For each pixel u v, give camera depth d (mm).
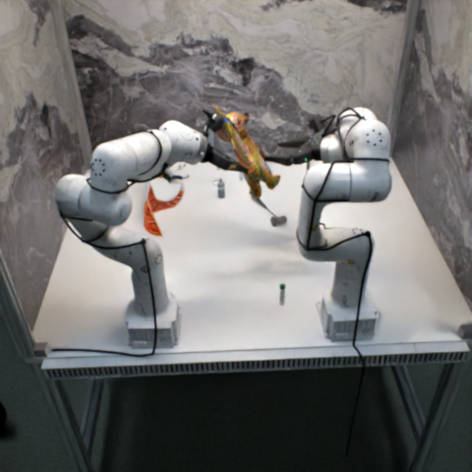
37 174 1492
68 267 1598
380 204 1802
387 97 1914
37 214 1479
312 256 1234
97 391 1882
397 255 1599
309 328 1388
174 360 1323
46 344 1336
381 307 1438
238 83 1865
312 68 1840
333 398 2090
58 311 1459
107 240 1251
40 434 2004
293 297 1476
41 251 1499
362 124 1083
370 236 1224
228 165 1281
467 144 1399
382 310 1429
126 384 2167
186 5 1701
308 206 1115
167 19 1725
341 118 1216
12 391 2156
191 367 1335
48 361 1332
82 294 1508
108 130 1960
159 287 1288
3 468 1905
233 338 1369
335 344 1344
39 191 1502
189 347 1350
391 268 1556
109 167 1018
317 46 1794
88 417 1813
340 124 1263
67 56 1759
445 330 1370
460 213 1458
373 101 1922
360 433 1971
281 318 1417
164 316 1331
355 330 1307
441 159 1570
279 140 2007
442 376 1500
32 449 1958
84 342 1372
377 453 1909
